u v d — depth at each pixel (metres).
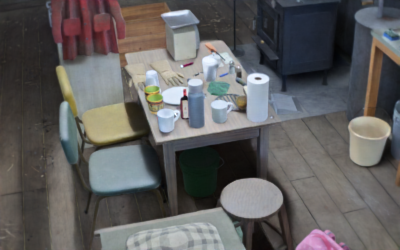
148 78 3.330
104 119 3.723
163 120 3.015
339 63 5.340
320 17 4.605
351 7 5.172
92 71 3.994
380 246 3.348
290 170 4.004
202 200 3.765
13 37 6.110
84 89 4.048
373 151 3.904
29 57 5.666
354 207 3.655
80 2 3.622
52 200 3.796
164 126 3.037
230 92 3.405
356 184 3.848
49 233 3.525
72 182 3.955
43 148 4.301
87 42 3.783
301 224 3.541
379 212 3.601
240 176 3.964
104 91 4.098
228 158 4.143
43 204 3.761
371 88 3.971
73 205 3.749
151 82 3.336
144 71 3.620
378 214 3.586
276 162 4.087
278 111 4.602
